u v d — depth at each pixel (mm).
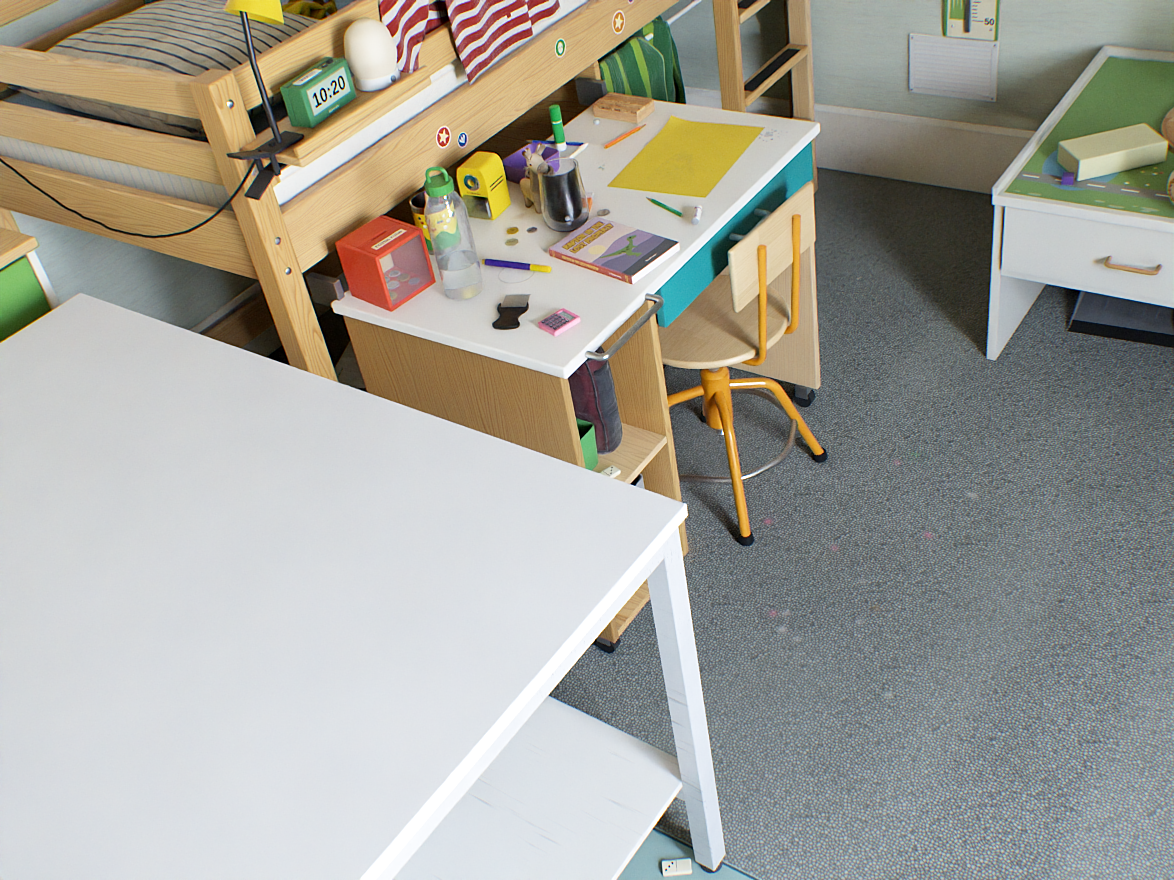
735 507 2710
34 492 1800
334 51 2134
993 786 2080
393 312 2167
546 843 1856
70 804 1342
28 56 2207
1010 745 2137
